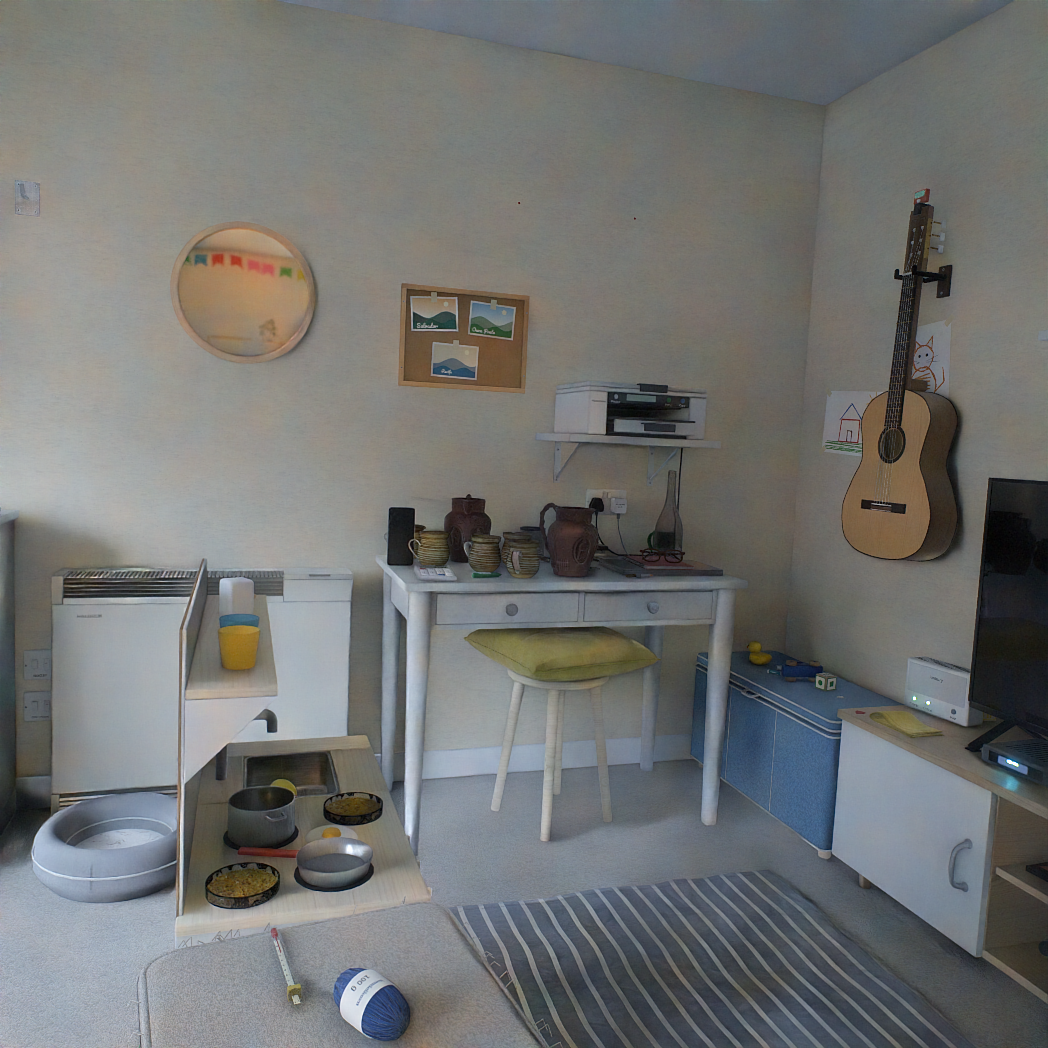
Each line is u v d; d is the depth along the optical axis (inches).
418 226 105.54
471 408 109.72
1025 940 74.20
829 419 118.59
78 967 70.49
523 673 93.46
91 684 93.42
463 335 108.15
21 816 96.69
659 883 87.41
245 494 102.50
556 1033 64.93
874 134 111.07
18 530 95.67
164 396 98.81
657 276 115.62
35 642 97.26
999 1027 68.36
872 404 102.57
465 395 109.33
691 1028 66.20
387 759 107.49
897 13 94.83
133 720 95.06
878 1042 65.60
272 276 100.24
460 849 93.75
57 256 94.24
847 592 114.50
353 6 98.92
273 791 50.87
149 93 95.39
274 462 103.14
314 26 99.81
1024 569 78.23
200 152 97.49
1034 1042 66.78
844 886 89.59
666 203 115.00
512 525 112.87
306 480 104.46
